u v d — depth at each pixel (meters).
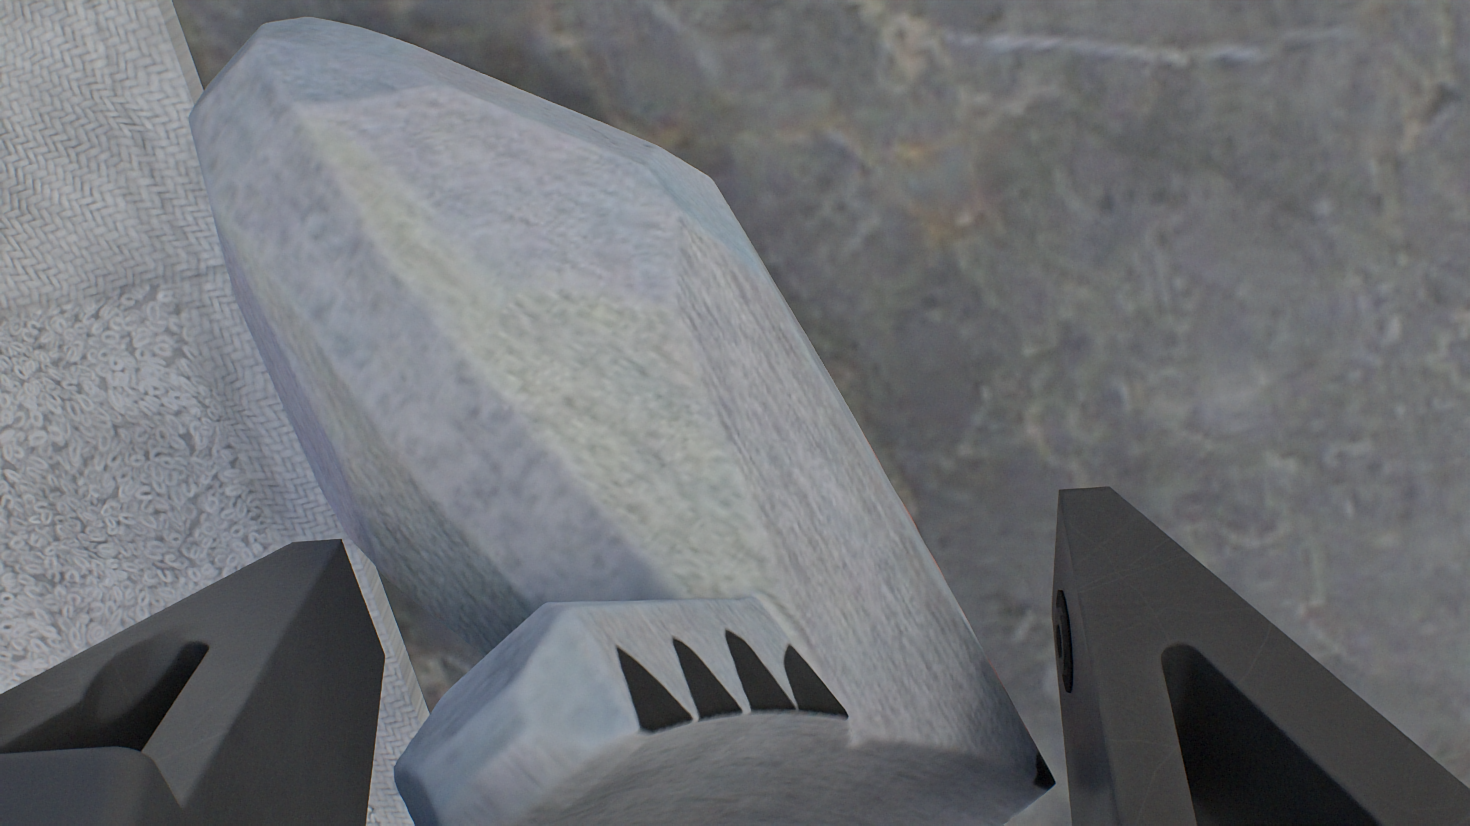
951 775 0.150
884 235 0.182
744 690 0.124
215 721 0.123
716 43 0.175
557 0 0.173
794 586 0.139
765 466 0.142
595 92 0.177
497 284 0.139
